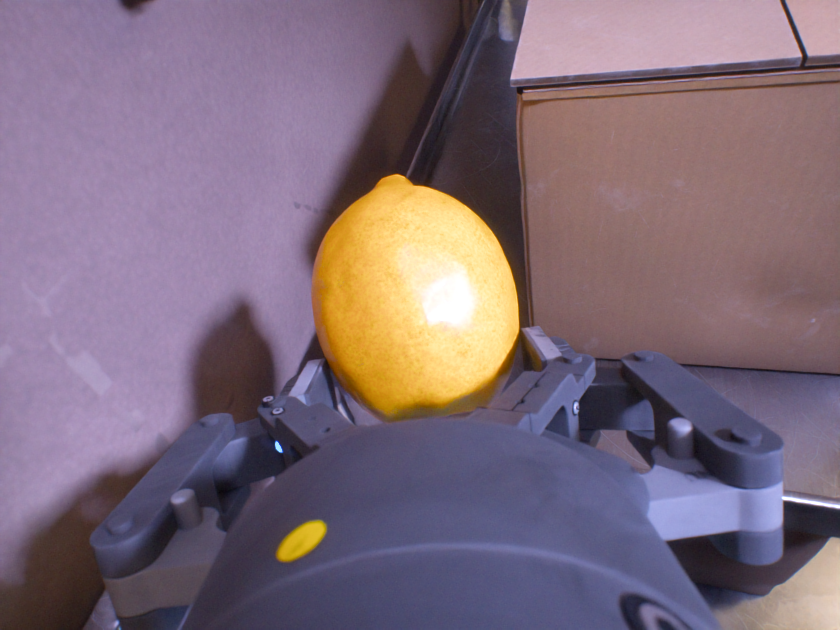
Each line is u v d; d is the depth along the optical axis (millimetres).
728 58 213
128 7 266
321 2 436
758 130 227
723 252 278
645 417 152
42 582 246
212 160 330
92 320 260
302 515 64
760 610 550
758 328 316
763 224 260
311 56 428
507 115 580
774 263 276
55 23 232
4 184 218
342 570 52
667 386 134
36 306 234
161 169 293
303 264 440
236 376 368
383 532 56
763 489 103
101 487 272
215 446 145
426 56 684
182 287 315
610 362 367
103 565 108
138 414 291
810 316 300
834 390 326
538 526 57
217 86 330
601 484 74
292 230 421
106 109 259
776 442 104
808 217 252
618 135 243
